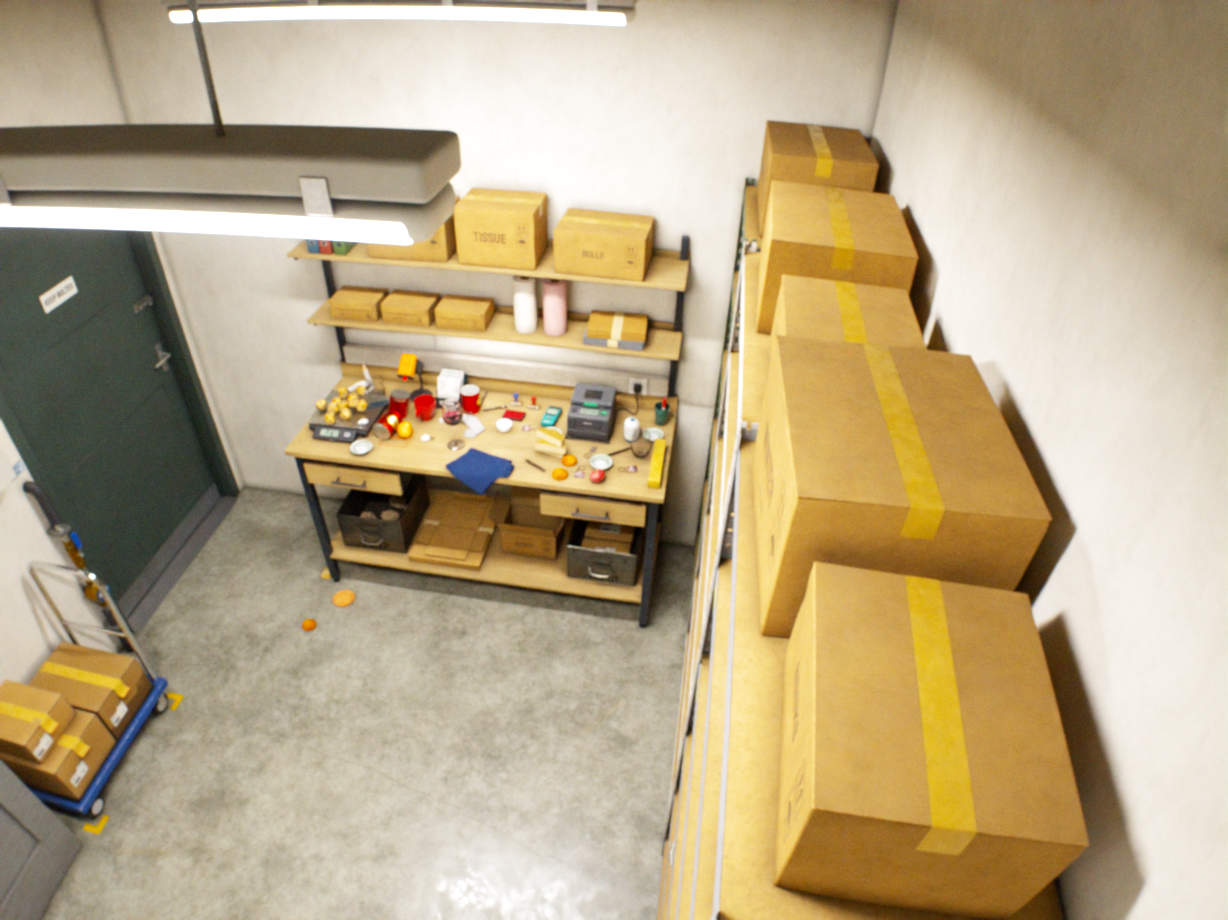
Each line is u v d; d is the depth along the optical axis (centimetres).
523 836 288.4
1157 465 81.4
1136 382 87.6
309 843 281.3
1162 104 83.9
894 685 85.8
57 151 59.1
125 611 359.7
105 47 285.7
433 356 357.7
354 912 261.9
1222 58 71.4
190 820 284.5
